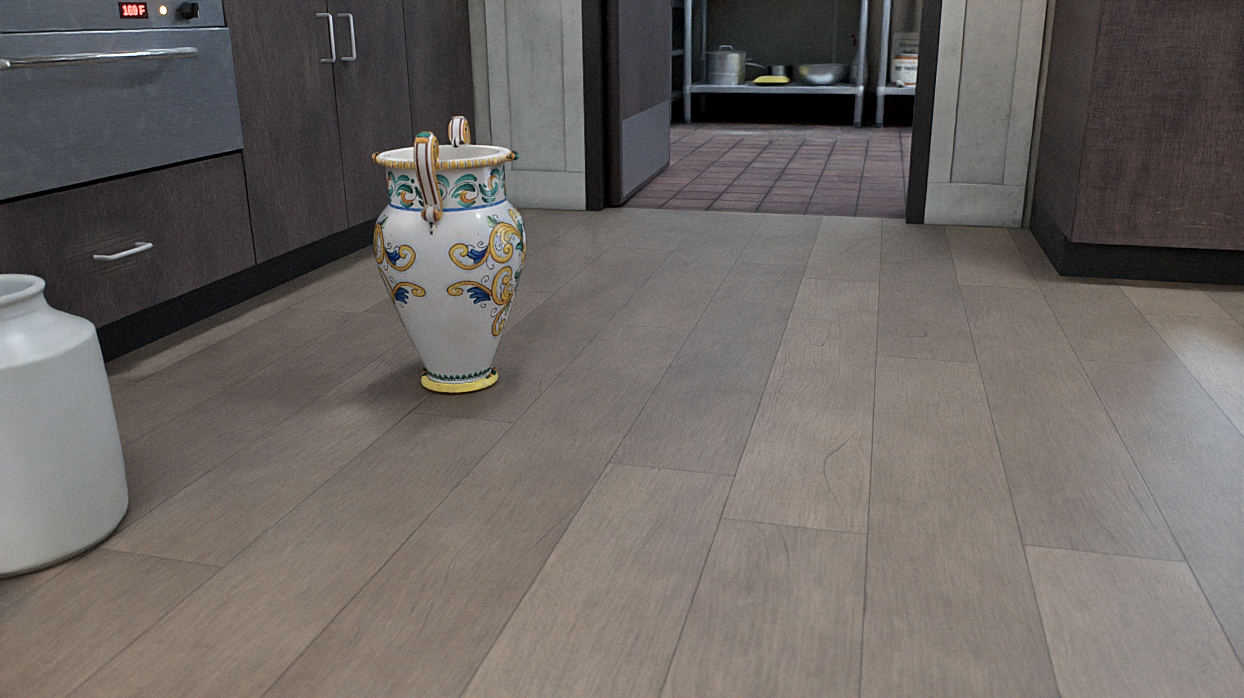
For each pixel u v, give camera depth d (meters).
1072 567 1.101
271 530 1.204
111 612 1.037
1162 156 2.113
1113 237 2.191
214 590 1.077
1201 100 2.059
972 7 2.715
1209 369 1.708
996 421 1.501
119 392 1.663
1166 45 2.044
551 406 1.582
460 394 1.637
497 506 1.259
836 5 5.872
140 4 1.700
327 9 2.277
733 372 1.723
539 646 0.976
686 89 5.652
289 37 2.139
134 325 1.872
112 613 1.035
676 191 3.523
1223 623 0.993
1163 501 1.246
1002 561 1.116
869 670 0.933
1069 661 0.940
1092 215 2.189
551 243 2.730
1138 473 1.324
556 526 1.207
